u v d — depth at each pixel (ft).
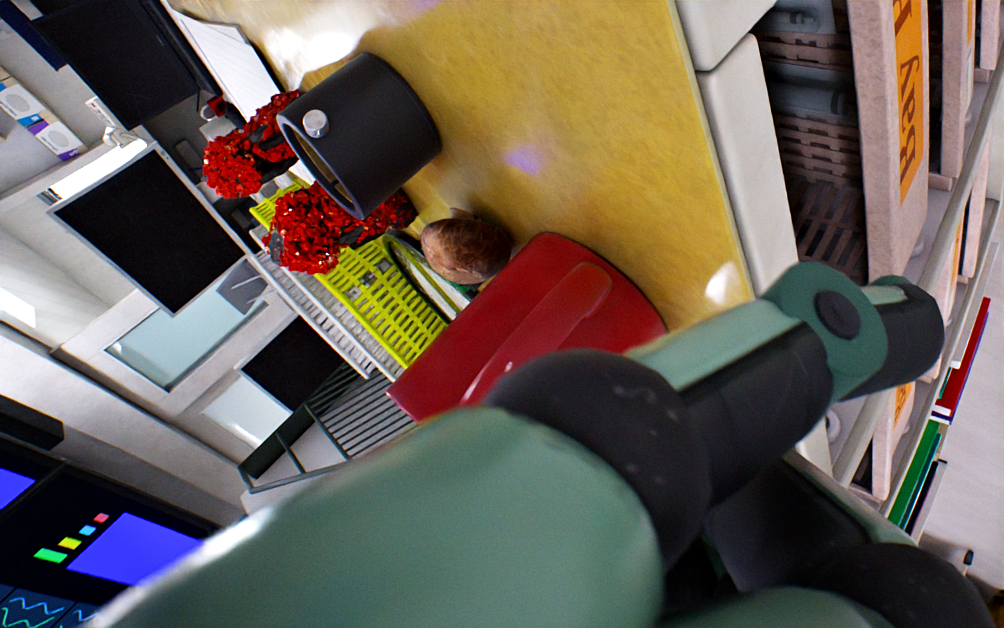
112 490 5.890
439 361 0.693
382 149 0.796
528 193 0.816
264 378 5.945
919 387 2.606
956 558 8.946
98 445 9.727
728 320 0.172
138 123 4.829
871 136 1.067
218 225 5.417
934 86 2.178
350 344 1.956
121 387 9.722
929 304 0.228
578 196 0.730
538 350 0.589
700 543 0.227
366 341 1.814
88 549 5.741
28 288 13.673
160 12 4.169
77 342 9.123
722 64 0.510
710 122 0.527
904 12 1.171
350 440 1.998
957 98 1.644
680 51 0.474
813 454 0.965
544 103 0.638
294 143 0.849
